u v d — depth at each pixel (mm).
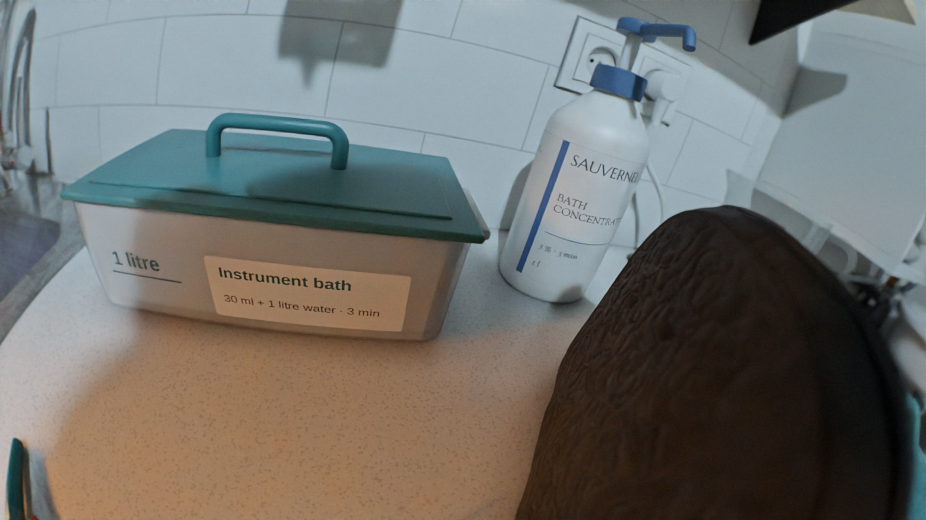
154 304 156
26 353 73
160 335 151
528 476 157
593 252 288
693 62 357
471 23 294
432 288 201
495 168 380
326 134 202
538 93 346
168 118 256
